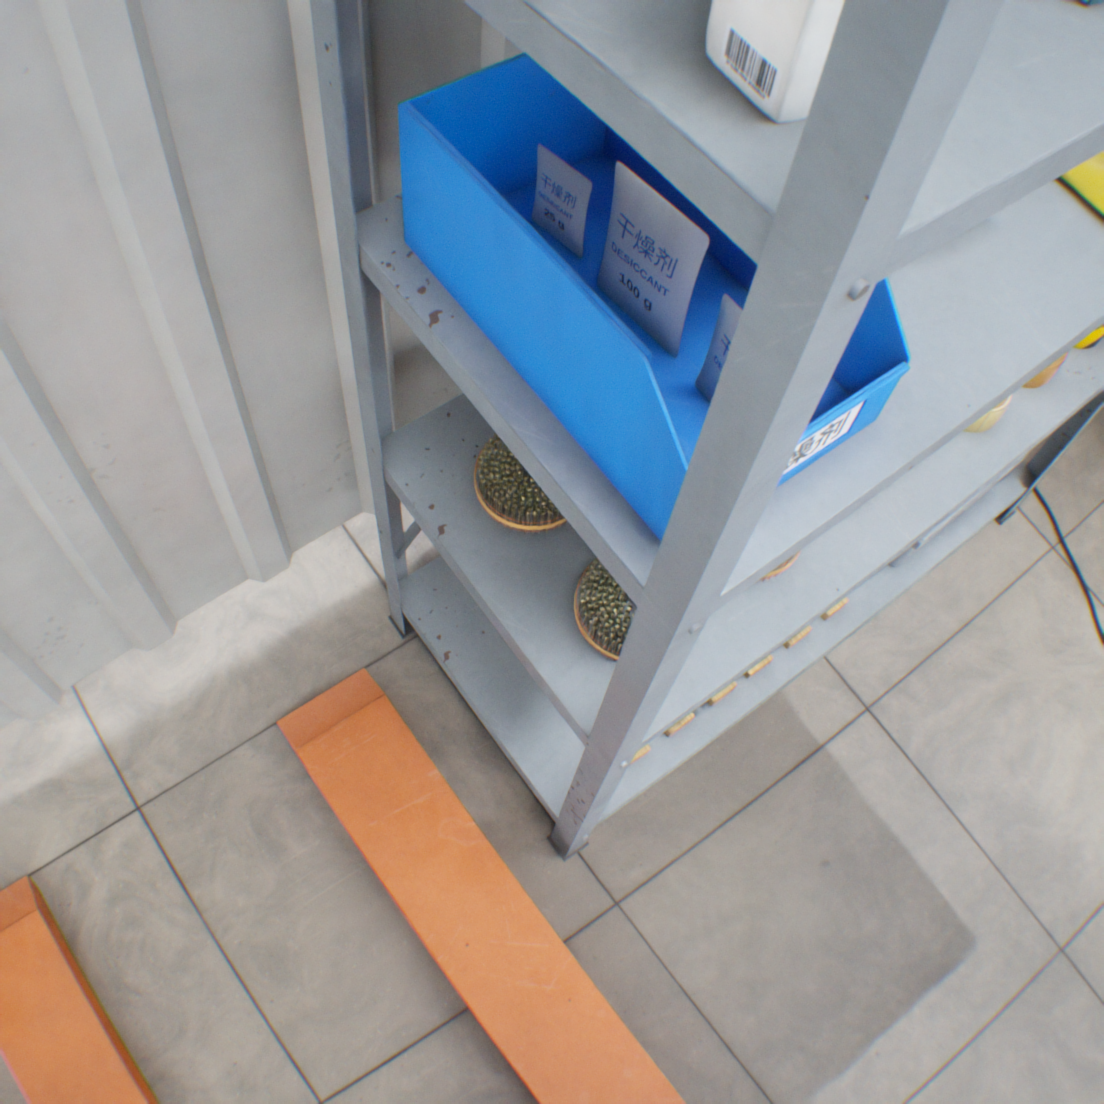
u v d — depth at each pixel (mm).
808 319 422
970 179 429
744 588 760
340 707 1478
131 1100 1195
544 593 1116
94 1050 1221
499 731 1434
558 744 1430
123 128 785
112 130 779
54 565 1207
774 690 1482
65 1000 1248
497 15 496
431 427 1203
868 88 325
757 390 482
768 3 395
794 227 398
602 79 455
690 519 608
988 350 847
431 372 1414
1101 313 880
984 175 431
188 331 1028
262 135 910
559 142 874
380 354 1065
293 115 913
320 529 1559
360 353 1012
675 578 668
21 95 715
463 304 824
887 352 746
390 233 864
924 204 418
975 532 1628
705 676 1083
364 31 866
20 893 1326
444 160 714
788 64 404
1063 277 896
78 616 1323
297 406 1282
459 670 1471
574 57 463
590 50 451
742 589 758
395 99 976
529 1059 1260
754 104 440
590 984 1310
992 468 1224
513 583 1119
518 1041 1271
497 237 709
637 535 745
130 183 835
